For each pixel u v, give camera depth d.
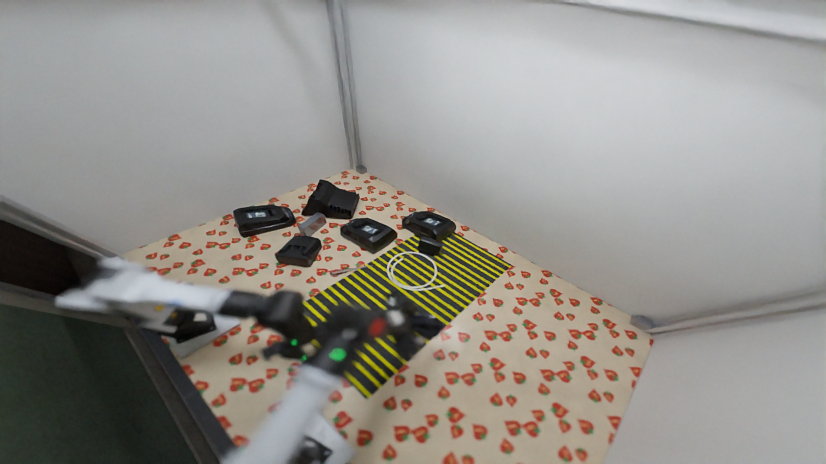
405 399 0.652
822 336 0.477
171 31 0.586
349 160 1.273
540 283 0.931
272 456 0.258
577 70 0.520
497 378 0.703
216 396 0.625
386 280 0.884
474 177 0.887
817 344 0.472
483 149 0.787
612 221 0.687
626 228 0.676
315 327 0.552
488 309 0.843
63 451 0.650
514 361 0.737
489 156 0.791
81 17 0.498
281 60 0.771
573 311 0.863
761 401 0.464
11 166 0.575
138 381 1.040
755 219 0.504
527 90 0.602
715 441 0.467
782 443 0.398
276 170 1.039
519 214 0.873
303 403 0.291
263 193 1.079
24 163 0.584
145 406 0.965
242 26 0.659
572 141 0.615
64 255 1.550
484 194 0.912
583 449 0.612
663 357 0.727
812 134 0.396
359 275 0.889
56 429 0.677
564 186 0.705
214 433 0.580
